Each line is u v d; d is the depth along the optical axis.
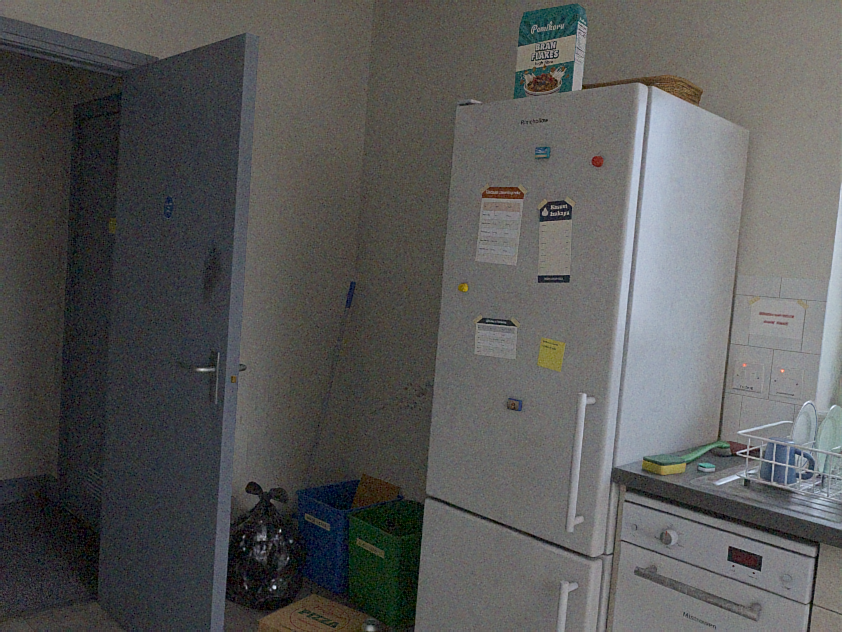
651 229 1.877
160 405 2.477
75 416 3.752
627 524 1.863
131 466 2.633
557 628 1.847
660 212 1.900
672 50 2.425
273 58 3.140
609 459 1.849
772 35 2.202
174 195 2.416
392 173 3.378
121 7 2.687
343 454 3.614
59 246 3.919
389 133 3.394
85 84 3.683
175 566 2.394
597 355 1.842
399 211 3.343
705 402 2.199
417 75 3.267
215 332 2.225
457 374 2.174
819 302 2.099
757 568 1.637
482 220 2.108
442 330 2.218
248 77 2.134
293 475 3.436
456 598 2.171
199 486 2.287
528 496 1.989
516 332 2.020
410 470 3.282
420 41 3.255
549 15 2.160
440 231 3.161
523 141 2.009
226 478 2.219
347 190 3.485
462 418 2.159
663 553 1.795
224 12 2.966
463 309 2.159
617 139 1.807
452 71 3.118
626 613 1.868
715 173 2.092
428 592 2.252
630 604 1.860
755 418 2.222
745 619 1.659
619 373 1.841
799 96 2.148
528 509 1.989
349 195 3.496
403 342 3.319
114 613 2.727
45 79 3.790
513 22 2.890
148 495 2.536
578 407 1.809
